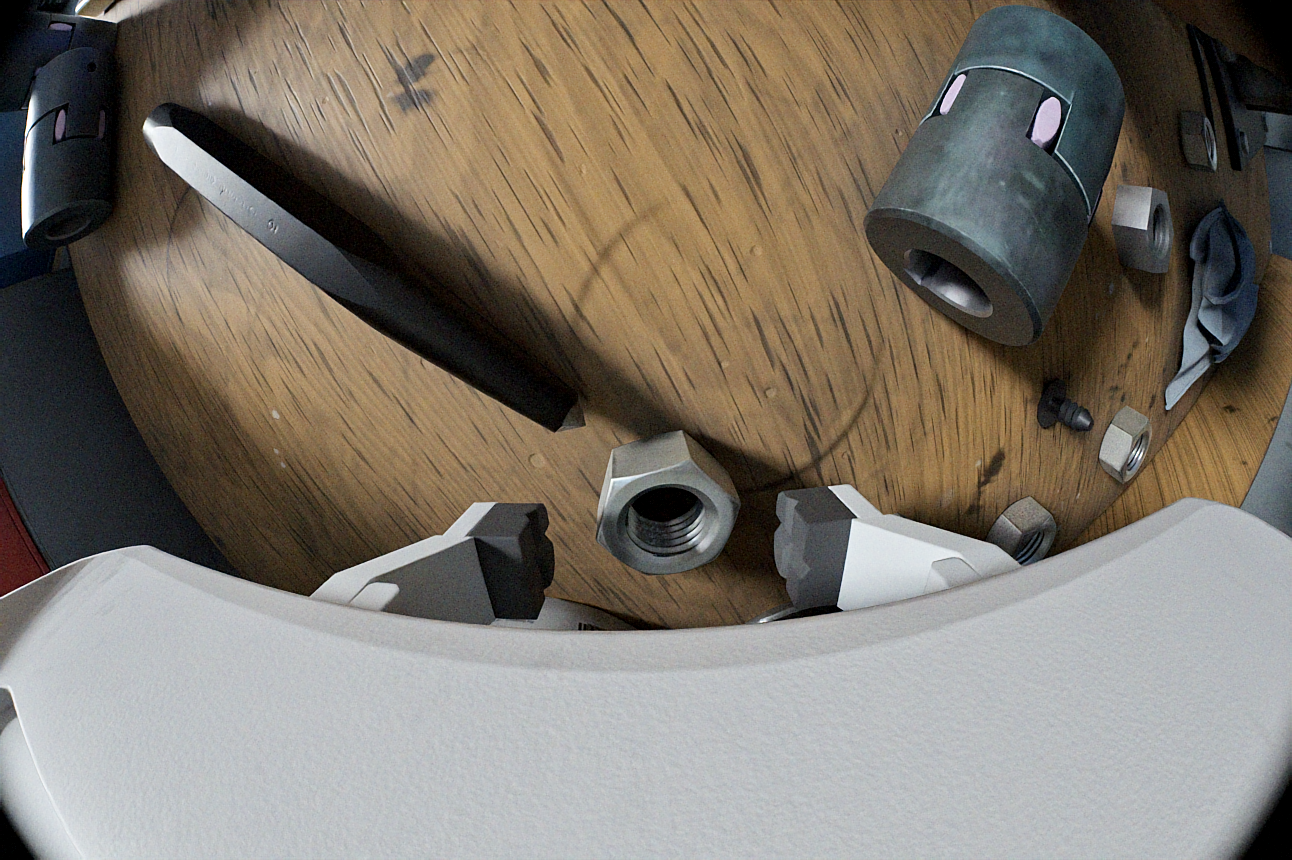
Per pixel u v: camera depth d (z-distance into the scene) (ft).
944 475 0.346
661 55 0.203
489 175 0.233
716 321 0.281
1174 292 0.248
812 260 0.264
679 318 0.280
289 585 0.391
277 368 0.278
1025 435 0.333
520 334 0.280
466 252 0.254
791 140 0.228
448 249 0.252
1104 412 0.327
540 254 0.258
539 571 0.240
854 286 0.271
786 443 0.323
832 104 0.215
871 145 0.226
